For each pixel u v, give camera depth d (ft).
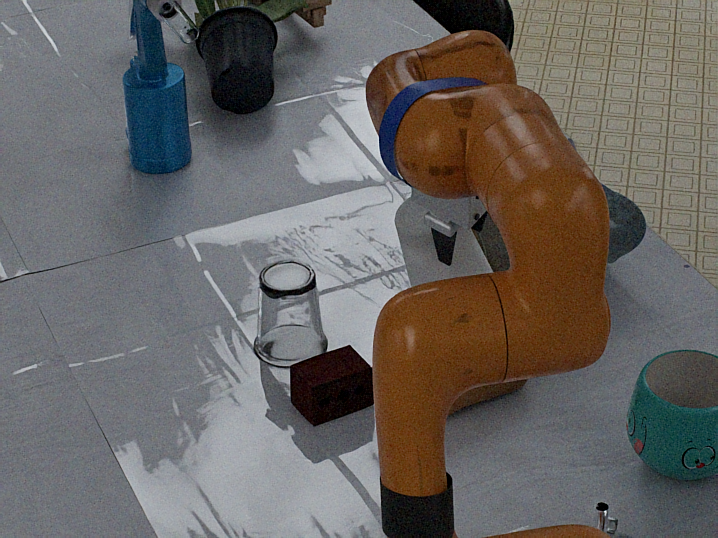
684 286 6.691
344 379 5.966
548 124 4.106
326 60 8.373
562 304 3.924
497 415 6.042
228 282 6.771
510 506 5.639
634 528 5.535
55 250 6.988
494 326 3.938
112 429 6.006
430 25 8.682
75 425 6.032
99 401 6.143
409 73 4.395
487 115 4.158
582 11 14.445
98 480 5.782
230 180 7.429
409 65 4.446
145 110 7.307
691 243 11.407
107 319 6.574
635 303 6.600
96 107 8.016
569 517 5.587
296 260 6.894
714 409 5.481
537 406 6.080
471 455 5.862
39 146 7.717
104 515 5.634
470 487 5.723
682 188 12.001
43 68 8.371
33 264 6.891
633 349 6.352
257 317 6.568
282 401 6.132
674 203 11.835
